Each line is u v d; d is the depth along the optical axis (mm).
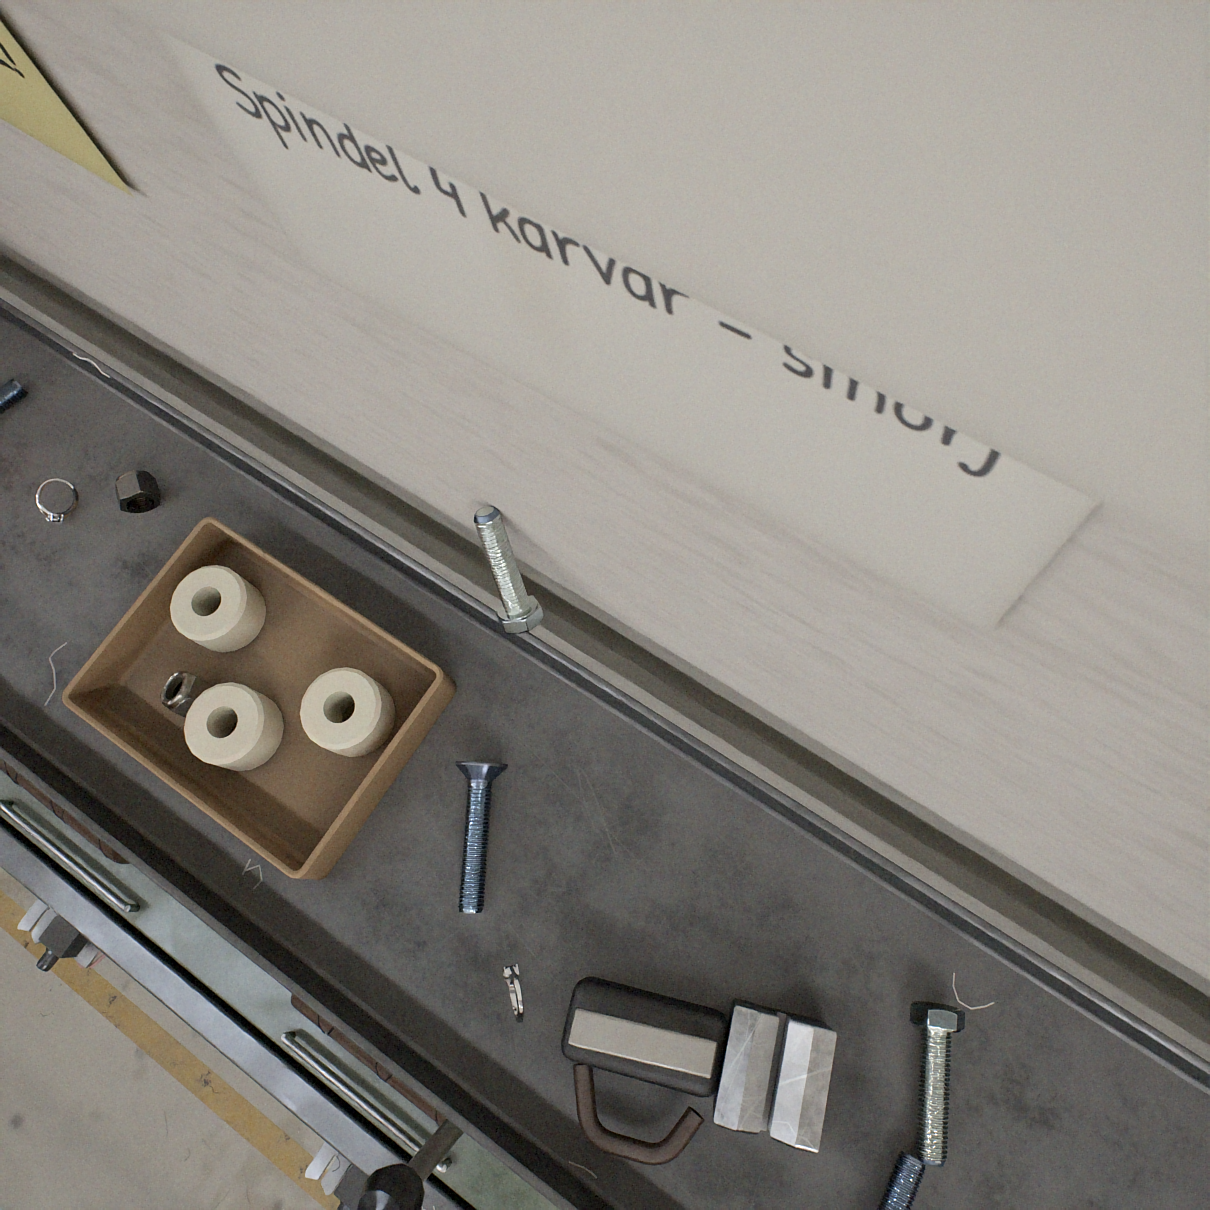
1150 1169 381
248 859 452
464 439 349
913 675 284
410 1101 788
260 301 350
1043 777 294
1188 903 317
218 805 446
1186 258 104
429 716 450
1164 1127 385
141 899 940
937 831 446
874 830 539
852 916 420
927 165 114
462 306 237
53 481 507
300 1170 1719
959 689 272
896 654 277
